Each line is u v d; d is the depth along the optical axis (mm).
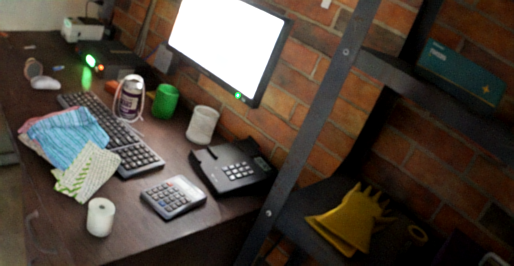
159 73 1472
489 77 541
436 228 861
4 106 875
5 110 862
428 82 592
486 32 730
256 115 1185
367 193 861
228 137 1269
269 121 1156
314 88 1047
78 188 731
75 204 707
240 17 1073
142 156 933
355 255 666
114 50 1439
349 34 577
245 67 1081
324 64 1018
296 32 1061
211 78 1172
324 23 1002
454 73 583
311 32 1031
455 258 607
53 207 668
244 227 1008
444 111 499
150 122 1158
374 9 544
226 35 1114
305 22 1039
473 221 797
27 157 754
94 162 828
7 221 1342
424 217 881
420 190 884
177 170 985
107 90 1217
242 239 1047
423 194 879
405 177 907
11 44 1243
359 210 775
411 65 804
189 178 975
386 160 936
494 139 453
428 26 812
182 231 784
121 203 778
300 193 800
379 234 767
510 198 732
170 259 805
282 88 1113
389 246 737
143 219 765
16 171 1640
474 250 664
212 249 938
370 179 969
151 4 1461
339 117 1009
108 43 1490
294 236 690
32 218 799
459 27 772
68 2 1578
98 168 816
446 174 837
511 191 729
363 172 980
